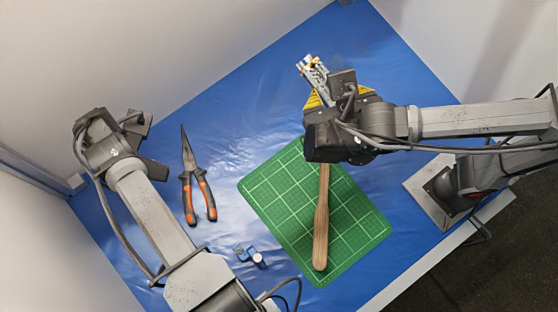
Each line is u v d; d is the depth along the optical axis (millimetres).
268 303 912
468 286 1755
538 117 549
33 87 639
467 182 828
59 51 613
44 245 644
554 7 705
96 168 585
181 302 500
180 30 757
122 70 744
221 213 955
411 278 946
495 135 574
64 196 923
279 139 992
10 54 564
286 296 927
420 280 1753
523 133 567
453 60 953
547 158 673
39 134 741
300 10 988
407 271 948
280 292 928
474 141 1006
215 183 967
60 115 736
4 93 613
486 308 1741
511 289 1758
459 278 1760
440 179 931
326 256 880
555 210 1826
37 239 636
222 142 986
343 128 599
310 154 649
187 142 969
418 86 1027
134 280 922
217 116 997
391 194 976
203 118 995
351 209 964
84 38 624
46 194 845
